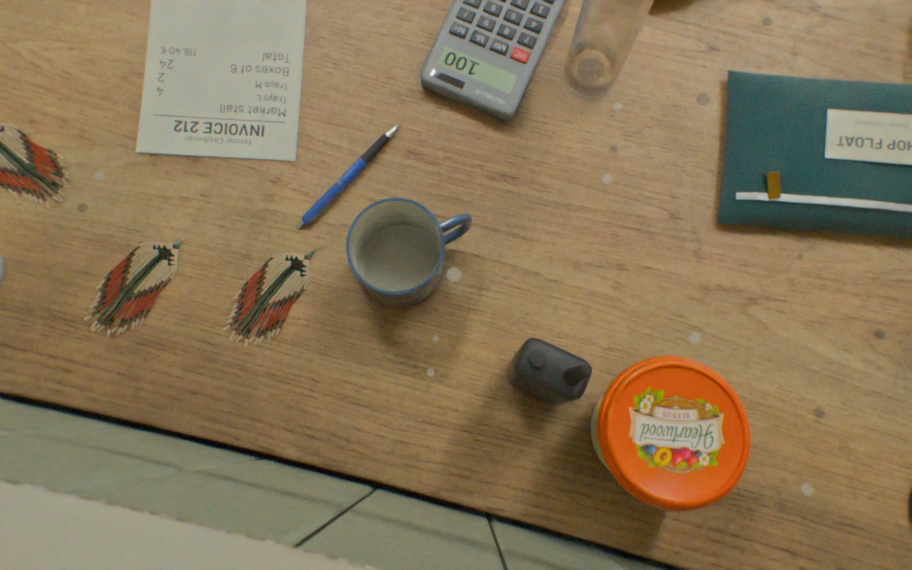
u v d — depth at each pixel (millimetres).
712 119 769
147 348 725
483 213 751
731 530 699
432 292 722
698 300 736
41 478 386
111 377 720
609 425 602
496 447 710
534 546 600
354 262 683
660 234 748
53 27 782
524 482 705
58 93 770
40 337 727
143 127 763
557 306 734
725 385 608
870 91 742
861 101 738
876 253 745
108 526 269
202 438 780
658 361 613
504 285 738
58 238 744
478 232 747
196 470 536
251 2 788
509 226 749
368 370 722
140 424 780
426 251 739
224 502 432
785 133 731
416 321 731
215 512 397
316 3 790
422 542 470
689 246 746
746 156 736
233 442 710
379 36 784
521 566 482
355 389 719
